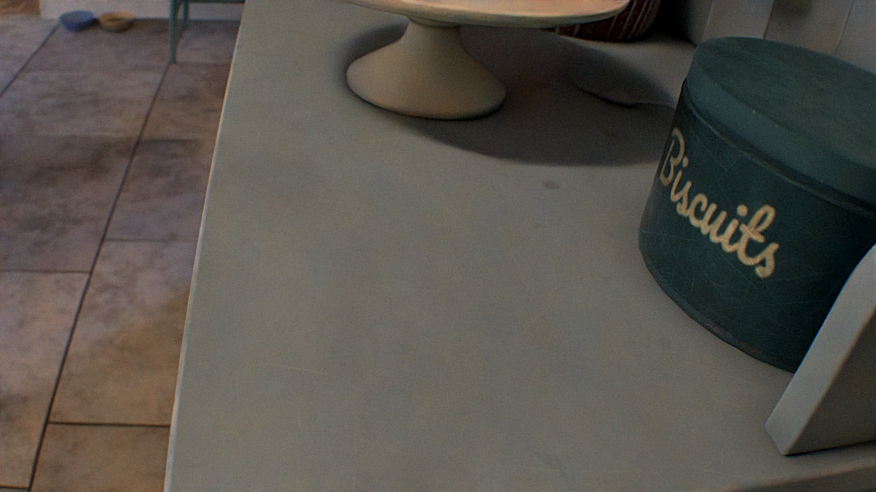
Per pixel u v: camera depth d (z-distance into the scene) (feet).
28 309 5.116
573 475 0.808
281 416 0.824
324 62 1.738
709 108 1.000
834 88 1.085
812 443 0.858
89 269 5.617
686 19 2.409
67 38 9.702
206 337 0.912
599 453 0.840
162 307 5.387
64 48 9.379
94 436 4.286
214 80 8.966
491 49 1.980
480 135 1.510
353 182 1.282
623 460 0.835
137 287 5.530
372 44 1.887
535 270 1.135
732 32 2.142
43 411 4.363
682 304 1.095
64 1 10.247
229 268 1.035
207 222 1.122
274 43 1.808
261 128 1.408
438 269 1.103
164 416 4.528
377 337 0.959
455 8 1.182
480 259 1.139
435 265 1.110
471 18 1.195
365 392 0.875
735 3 2.117
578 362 0.970
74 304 5.251
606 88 1.834
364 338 0.954
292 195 1.220
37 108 7.804
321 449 0.793
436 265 1.111
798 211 0.899
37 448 4.115
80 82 8.501
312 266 1.066
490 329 1.004
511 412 0.879
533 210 1.286
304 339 0.936
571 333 1.019
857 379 0.795
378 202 1.238
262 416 0.819
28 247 5.721
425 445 0.819
